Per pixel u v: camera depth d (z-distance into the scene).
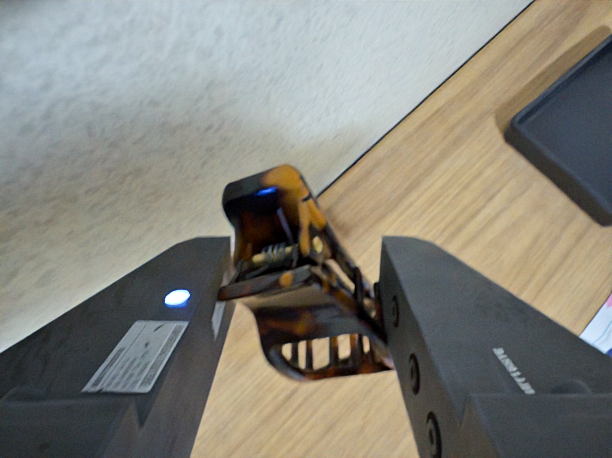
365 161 0.290
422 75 0.269
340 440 0.233
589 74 0.315
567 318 0.258
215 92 0.125
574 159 0.290
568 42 0.329
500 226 0.277
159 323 0.082
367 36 0.172
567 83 0.308
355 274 0.119
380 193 0.283
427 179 0.287
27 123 0.086
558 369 0.071
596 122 0.301
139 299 0.090
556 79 0.317
